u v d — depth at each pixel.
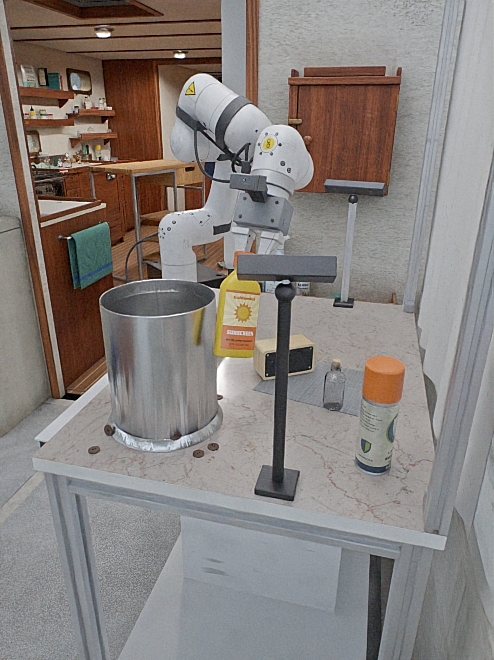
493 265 0.527
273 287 1.971
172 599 1.249
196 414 0.842
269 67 1.755
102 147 6.376
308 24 1.676
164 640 1.150
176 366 0.786
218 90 0.862
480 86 0.852
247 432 0.885
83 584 0.927
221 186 1.087
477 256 0.526
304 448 0.843
